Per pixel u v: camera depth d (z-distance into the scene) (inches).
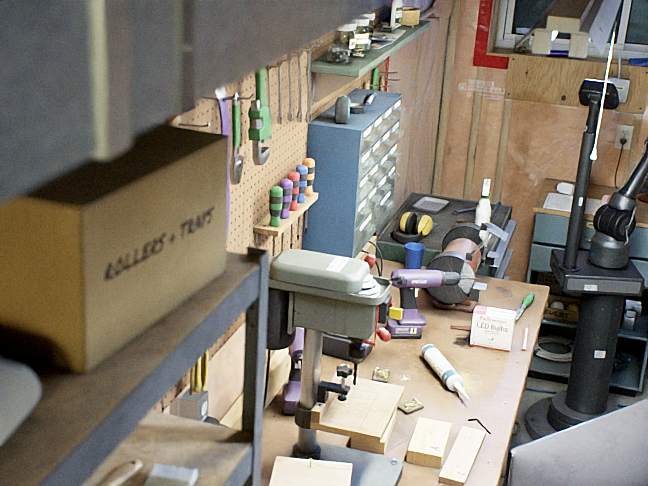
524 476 122.11
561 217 184.62
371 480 100.37
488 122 203.43
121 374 45.97
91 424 42.04
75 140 26.13
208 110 86.75
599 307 169.05
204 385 89.84
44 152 24.81
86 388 44.68
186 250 52.47
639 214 184.91
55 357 46.10
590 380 173.74
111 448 43.55
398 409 115.32
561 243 186.20
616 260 167.01
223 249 56.49
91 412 42.89
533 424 179.04
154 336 49.56
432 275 129.64
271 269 94.57
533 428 177.81
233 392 110.98
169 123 78.16
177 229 51.15
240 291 56.12
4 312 46.38
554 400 179.76
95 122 26.98
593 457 125.41
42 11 23.82
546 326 212.30
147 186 47.60
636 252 182.76
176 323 50.98
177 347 48.80
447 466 104.03
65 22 24.84
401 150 174.11
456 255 134.58
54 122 25.03
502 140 203.50
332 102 123.08
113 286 46.49
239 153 89.58
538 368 196.93
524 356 129.10
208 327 52.28
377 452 106.67
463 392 117.32
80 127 26.27
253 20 36.71
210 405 105.51
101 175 47.06
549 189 195.84
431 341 131.52
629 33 220.93
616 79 190.68
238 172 90.05
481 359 127.68
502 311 130.10
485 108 203.17
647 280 183.86
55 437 41.04
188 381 92.19
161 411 87.31
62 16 24.67
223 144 54.10
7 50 22.73
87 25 25.85
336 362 124.83
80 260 43.85
